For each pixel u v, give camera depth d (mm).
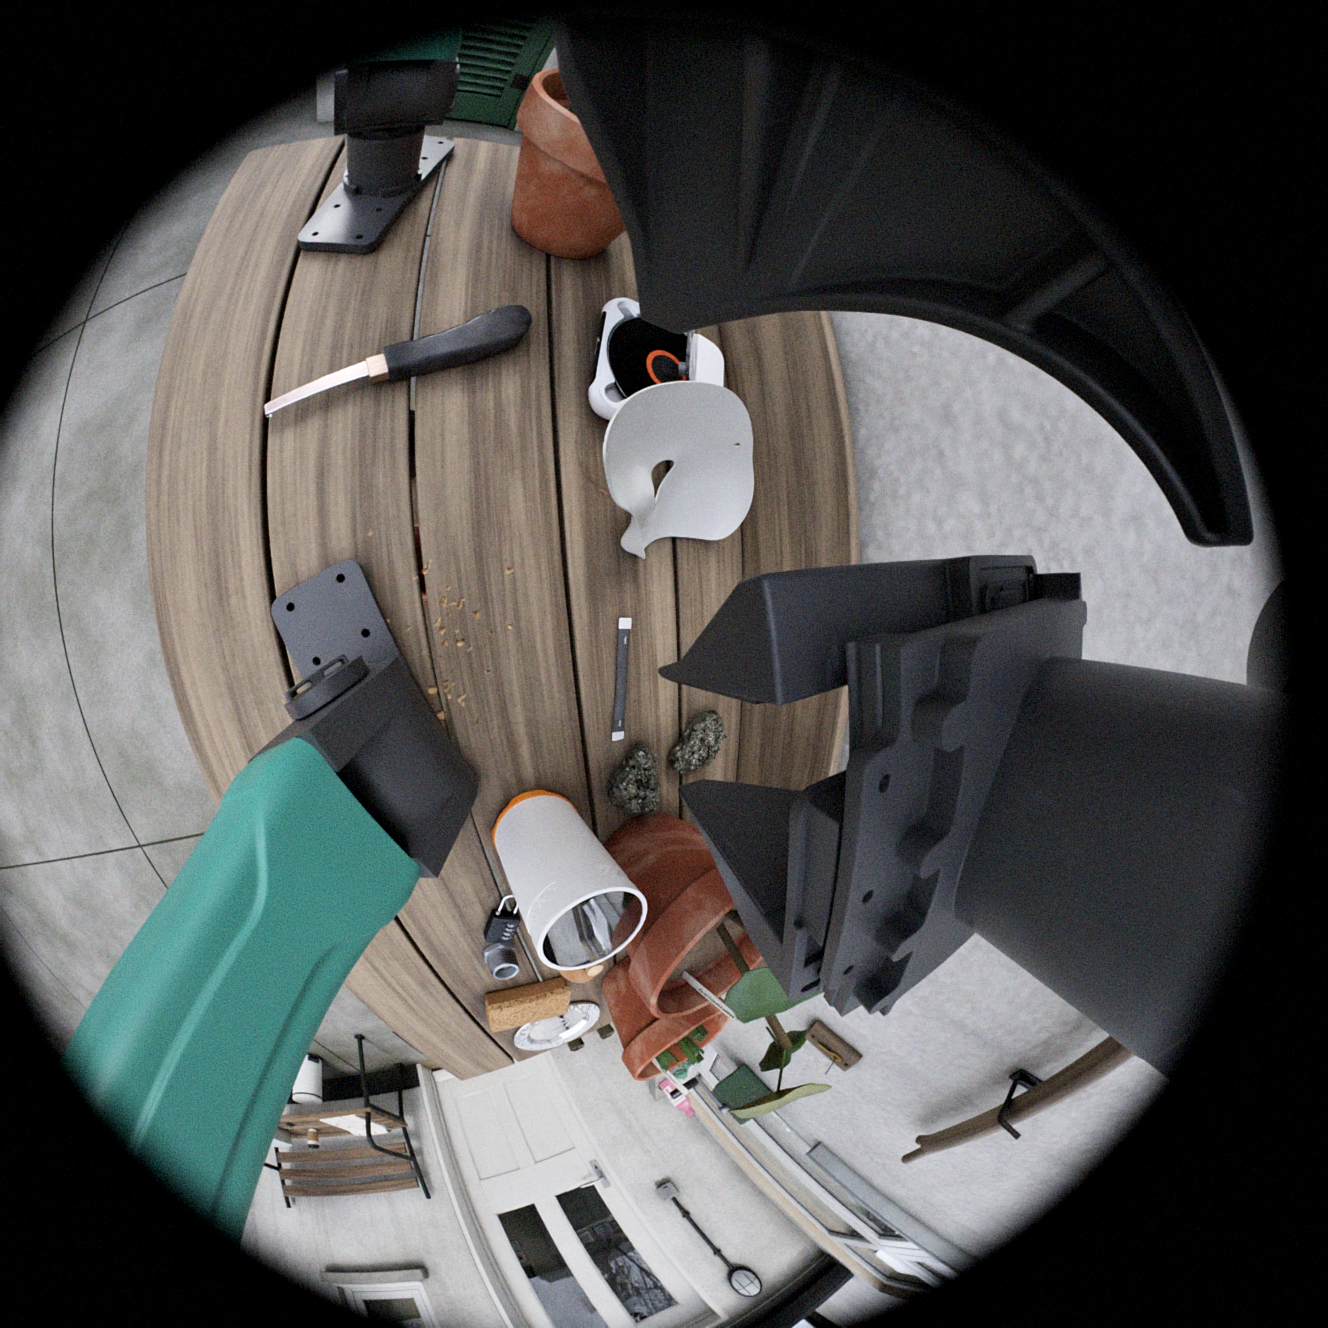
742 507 290
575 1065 1352
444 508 209
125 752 433
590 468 254
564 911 178
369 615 193
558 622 273
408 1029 274
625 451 209
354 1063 1002
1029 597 52
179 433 87
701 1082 543
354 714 91
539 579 257
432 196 100
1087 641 108
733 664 65
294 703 94
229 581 142
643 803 327
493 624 248
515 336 178
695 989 273
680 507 289
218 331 72
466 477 211
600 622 291
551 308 197
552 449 235
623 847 323
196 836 609
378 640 199
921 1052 200
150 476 83
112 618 364
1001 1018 130
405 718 113
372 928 74
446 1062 314
